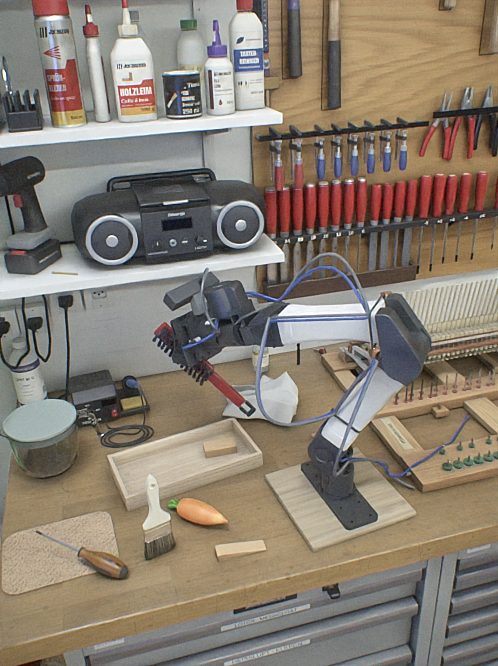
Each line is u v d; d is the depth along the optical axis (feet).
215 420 4.900
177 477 4.294
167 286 5.258
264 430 4.756
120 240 4.139
